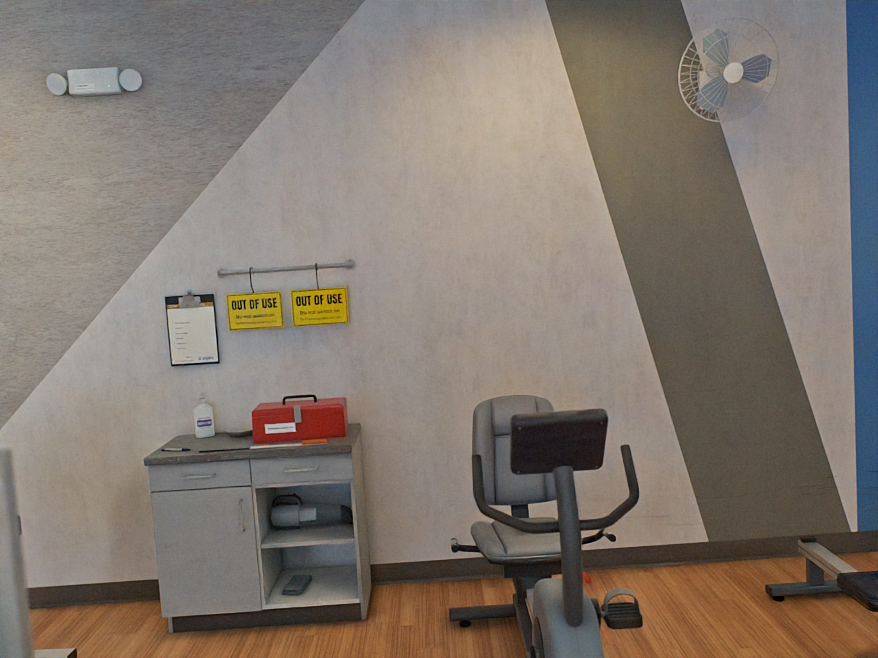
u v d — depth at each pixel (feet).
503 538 9.606
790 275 12.467
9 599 3.786
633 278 12.437
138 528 12.660
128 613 12.294
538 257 12.393
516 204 12.322
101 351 12.423
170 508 11.122
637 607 7.114
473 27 12.096
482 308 12.446
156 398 12.495
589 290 12.445
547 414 6.738
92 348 12.418
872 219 12.410
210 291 12.370
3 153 12.157
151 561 12.706
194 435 12.378
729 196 12.353
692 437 12.655
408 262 12.373
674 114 12.240
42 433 12.516
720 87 11.286
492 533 9.751
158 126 12.154
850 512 12.791
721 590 11.739
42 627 11.988
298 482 11.182
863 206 12.392
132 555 12.694
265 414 11.462
